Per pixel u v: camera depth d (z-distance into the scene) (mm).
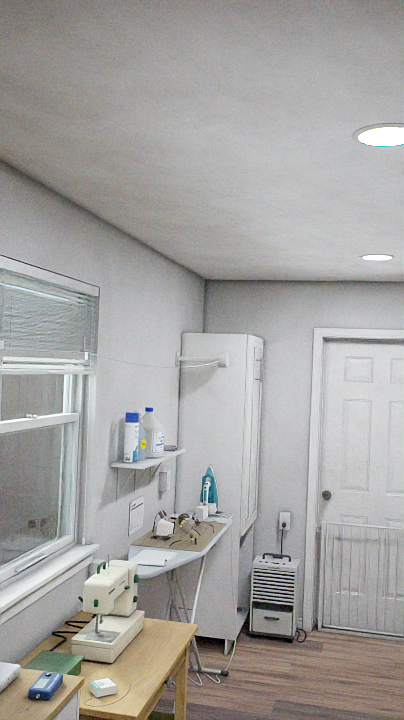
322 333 4915
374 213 2805
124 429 3527
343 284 4903
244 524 4486
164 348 4166
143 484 3867
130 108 1765
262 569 4734
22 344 2485
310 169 2231
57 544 2942
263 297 5028
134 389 3655
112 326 3307
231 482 4448
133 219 3107
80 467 3138
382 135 1876
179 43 1401
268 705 3803
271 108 1726
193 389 4515
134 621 2716
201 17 1294
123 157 2184
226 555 4446
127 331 3515
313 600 4979
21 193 2408
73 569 2936
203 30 1343
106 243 3193
